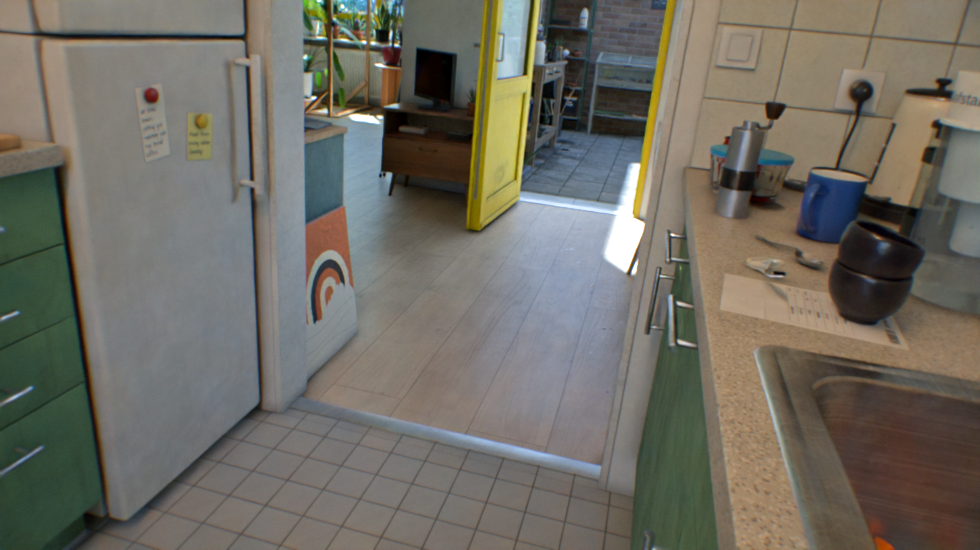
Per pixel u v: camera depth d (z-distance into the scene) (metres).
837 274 0.672
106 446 1.401
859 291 0.652
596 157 6.580
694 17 1.355
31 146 1.115
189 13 1.392
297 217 1.875
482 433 1.978
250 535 1.519
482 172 3.744
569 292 3.109
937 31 1.248
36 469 1.238
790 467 0.431
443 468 1.808
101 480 1.457
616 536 1.617
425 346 2.473
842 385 0.563
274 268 1.819
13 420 1.172
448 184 4.738
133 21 1.249
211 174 1.555
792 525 0.382
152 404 1.486
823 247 0.942
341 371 2.249
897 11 1.254
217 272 1.642
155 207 1.391
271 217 1.769
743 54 1.333
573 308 2.933
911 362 0.605
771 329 0.649
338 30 7.723
